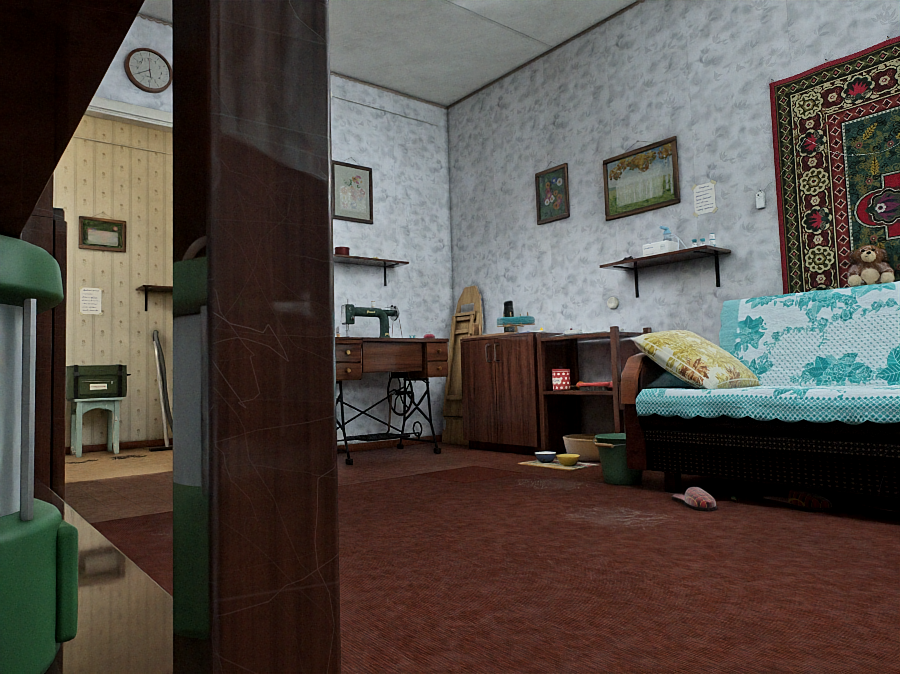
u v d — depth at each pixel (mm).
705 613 1326
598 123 4000
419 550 1868
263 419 165
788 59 3105
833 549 1753
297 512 169
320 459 174
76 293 4968
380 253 4703
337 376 3773
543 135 4365
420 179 4987
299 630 167
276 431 167
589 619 1313
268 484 165
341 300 4471
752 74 3242
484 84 4829
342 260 4390
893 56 2751
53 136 544
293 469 169
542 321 4339
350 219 4541
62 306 995
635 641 1200
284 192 173
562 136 4230
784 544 1816
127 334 5173
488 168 4798
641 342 2681
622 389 2715
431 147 5080
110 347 5089
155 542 2056
